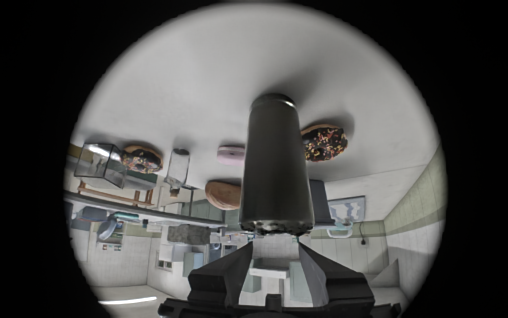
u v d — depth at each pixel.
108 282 4.801
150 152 0.322
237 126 0.270
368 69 0.163
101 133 0.273
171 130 0.278
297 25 0.128
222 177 0.488
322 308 0.096
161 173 0.462
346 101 0.212
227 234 3.837
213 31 0.134
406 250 0.706
